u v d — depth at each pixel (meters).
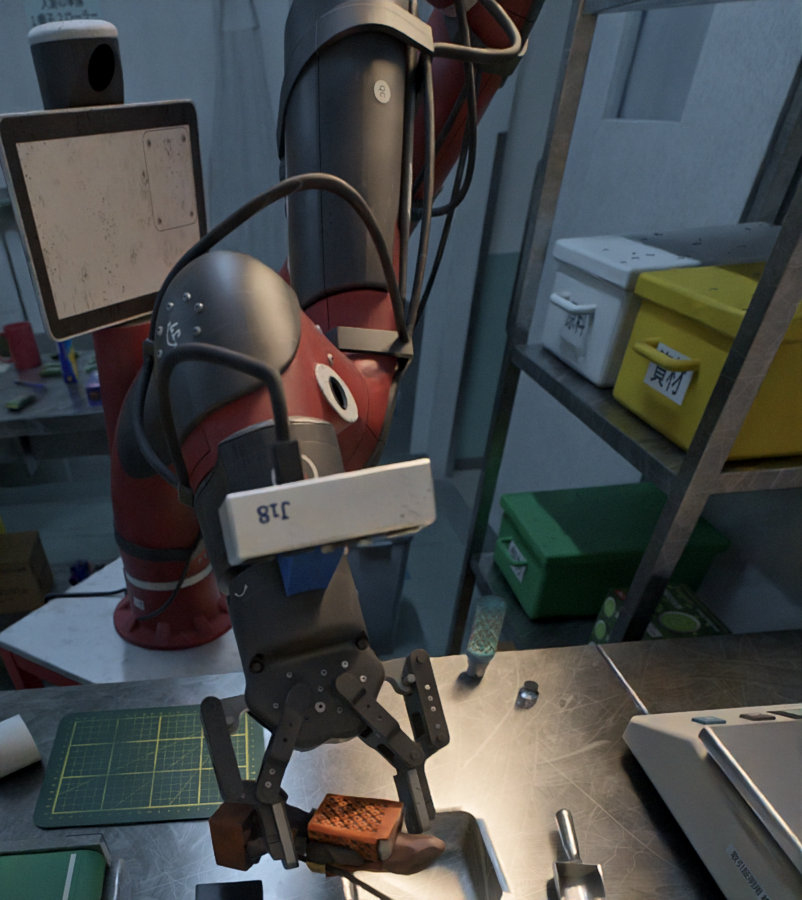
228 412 0.326
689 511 0.727
